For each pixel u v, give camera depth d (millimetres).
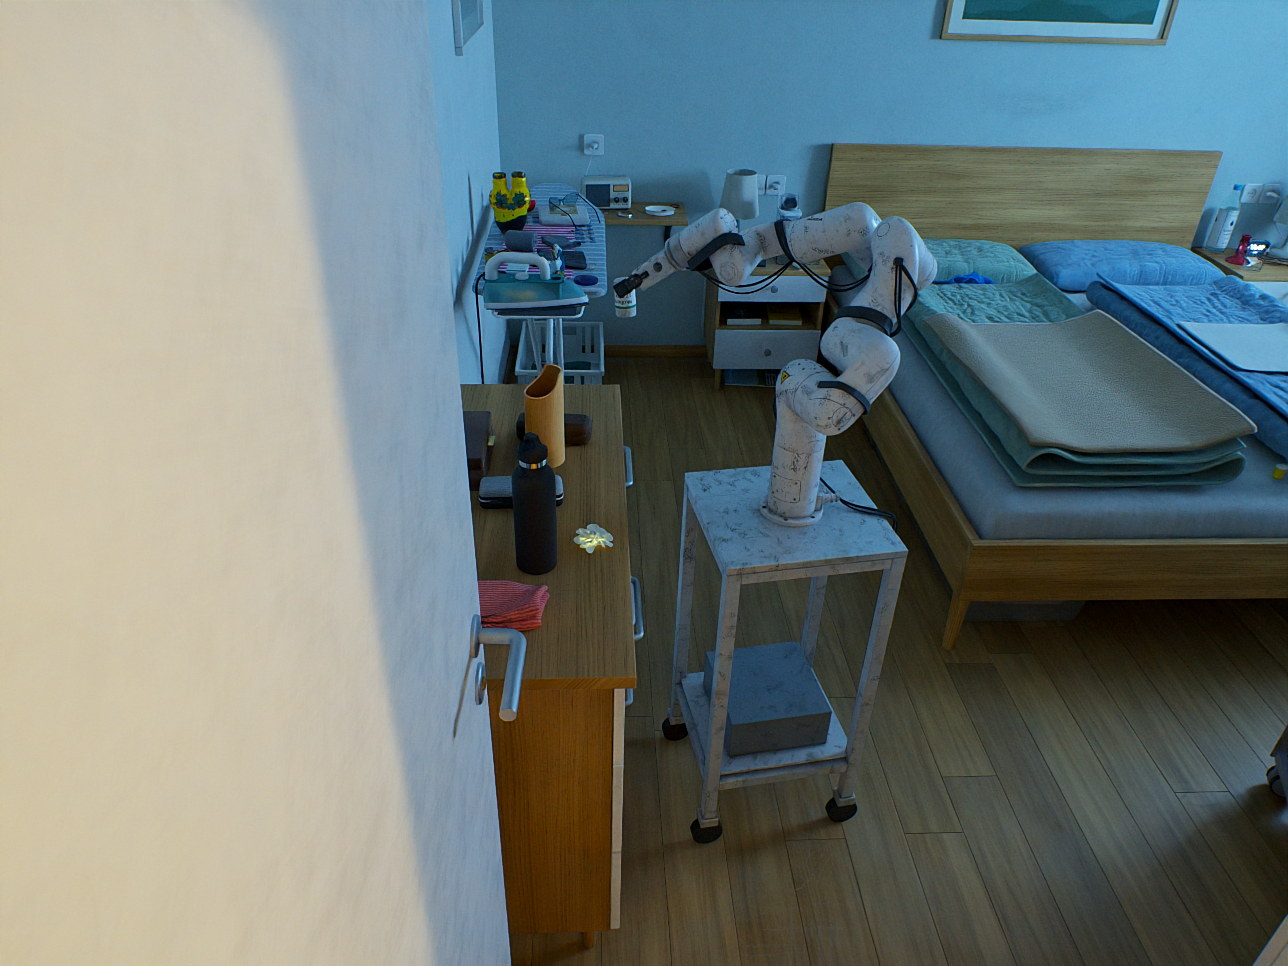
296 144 476
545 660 1412
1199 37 3666
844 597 2822
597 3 3493
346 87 559
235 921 416
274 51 444
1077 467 2433
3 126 252
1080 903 1967
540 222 3021
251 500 426
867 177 3852
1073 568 2448
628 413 3799
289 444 473
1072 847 2085
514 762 1489
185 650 363
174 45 346
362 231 599
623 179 3737
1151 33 3641
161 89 337
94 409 298
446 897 941
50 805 278
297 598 489
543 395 1879
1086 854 2071
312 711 516
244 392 416
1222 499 2452
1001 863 2045
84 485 293
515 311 2436
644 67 3622
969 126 3806
